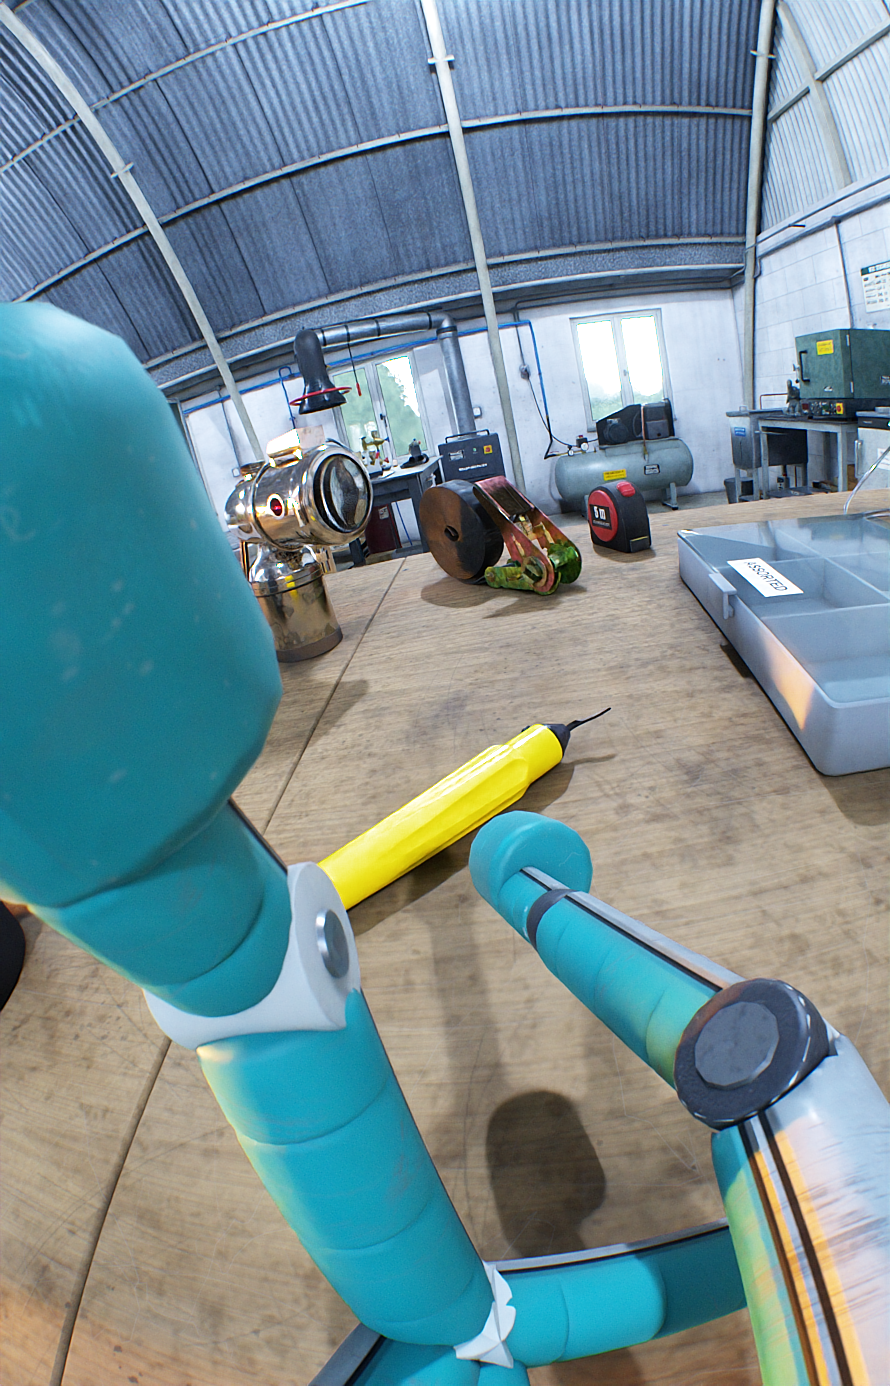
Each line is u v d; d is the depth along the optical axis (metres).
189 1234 0.088
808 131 2.338
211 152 2.759
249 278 3.788
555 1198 0.093
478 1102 0.118
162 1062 0.138
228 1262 0.082
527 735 0.229
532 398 4.917
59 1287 0.064
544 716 0.283
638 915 0.162
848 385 2.471
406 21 2.047
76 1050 0.140
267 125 2.662
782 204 3.110
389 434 5.150
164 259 3.466
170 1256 0.081
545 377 4.821
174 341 4.116
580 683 0.307
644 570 0.469
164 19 1.556
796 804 0.186
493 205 3.508
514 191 3.400
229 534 1.205
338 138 2.877
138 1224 0.088
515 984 0.149
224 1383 0.051
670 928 0.155
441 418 5.024
